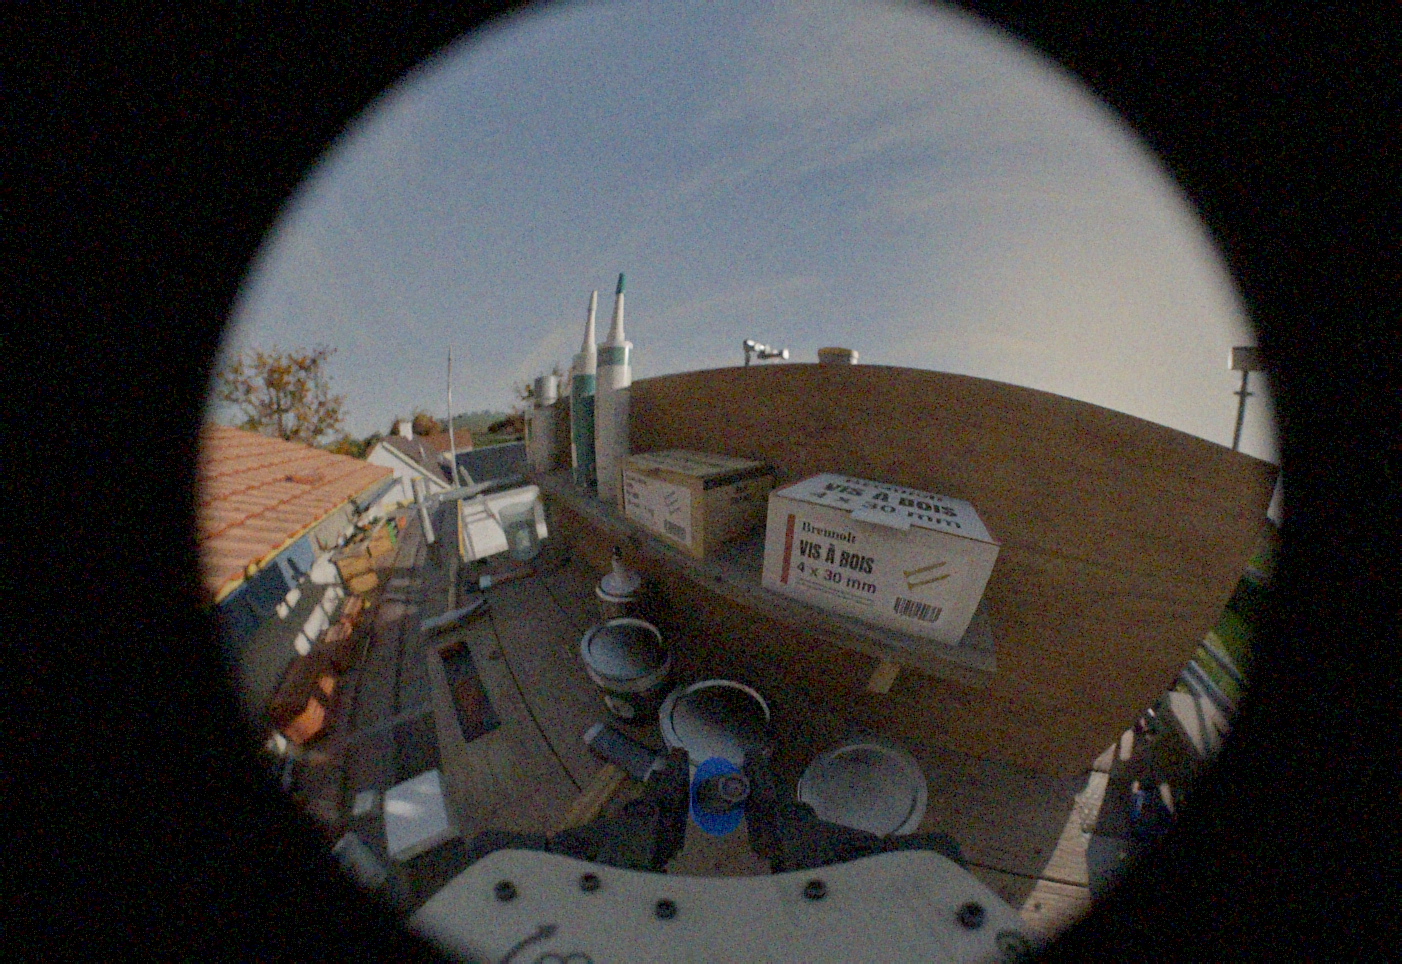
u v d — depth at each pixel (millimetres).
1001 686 174
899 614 145
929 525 128
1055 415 125
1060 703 126
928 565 131
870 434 231
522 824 113
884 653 144
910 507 157
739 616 377
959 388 174
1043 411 131
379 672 593
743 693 245
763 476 269
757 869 118
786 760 246
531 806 136
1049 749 123
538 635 404
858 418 235
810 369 250
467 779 129
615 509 342
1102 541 108
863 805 120
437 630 311
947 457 194
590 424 385
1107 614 102
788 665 344
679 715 214
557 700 289
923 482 211
